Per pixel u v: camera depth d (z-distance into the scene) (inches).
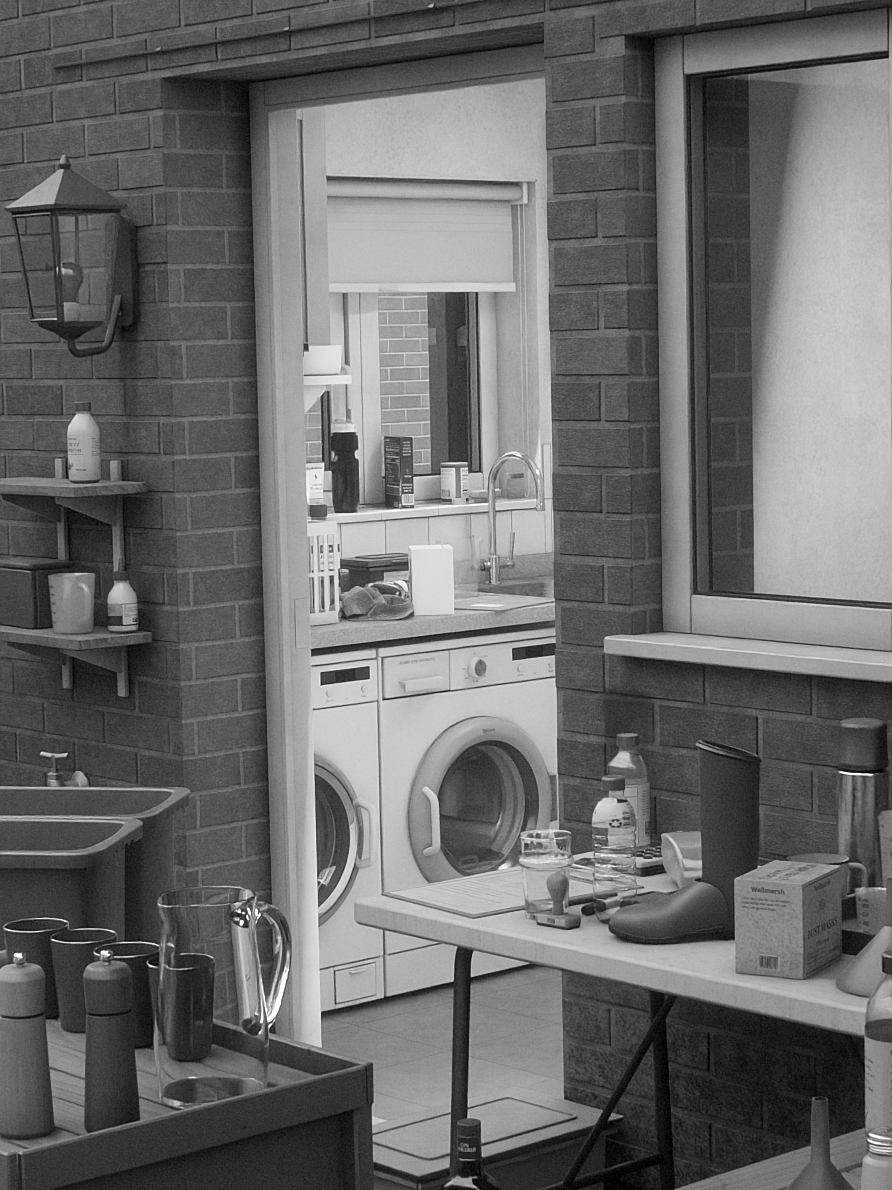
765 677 168.30
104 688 221.95
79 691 224.69
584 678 180.16
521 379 298.58
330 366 223.09
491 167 290.96
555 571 181.43
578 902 157.98
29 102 223.37
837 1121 166.76
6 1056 105.38
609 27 173.92
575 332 178.48
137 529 216.95
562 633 181.42
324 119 258.79
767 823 169.09
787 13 162.96
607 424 176.94
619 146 174.20
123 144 214.10
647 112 174.89
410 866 257.02
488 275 295.10
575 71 176.49
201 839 216.36
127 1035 105.68
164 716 216.19
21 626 220.23
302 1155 111.03
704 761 147.57
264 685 219.74
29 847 159.52
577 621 180.26
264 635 219.19
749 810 147.48
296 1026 220.62
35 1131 105.47
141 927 161.67
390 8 189.42
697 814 173.46
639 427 175.97
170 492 213.25
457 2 183.65
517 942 150.68
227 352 215.45
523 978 264.95
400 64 201.63
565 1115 179.76
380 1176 170.84
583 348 177.83
